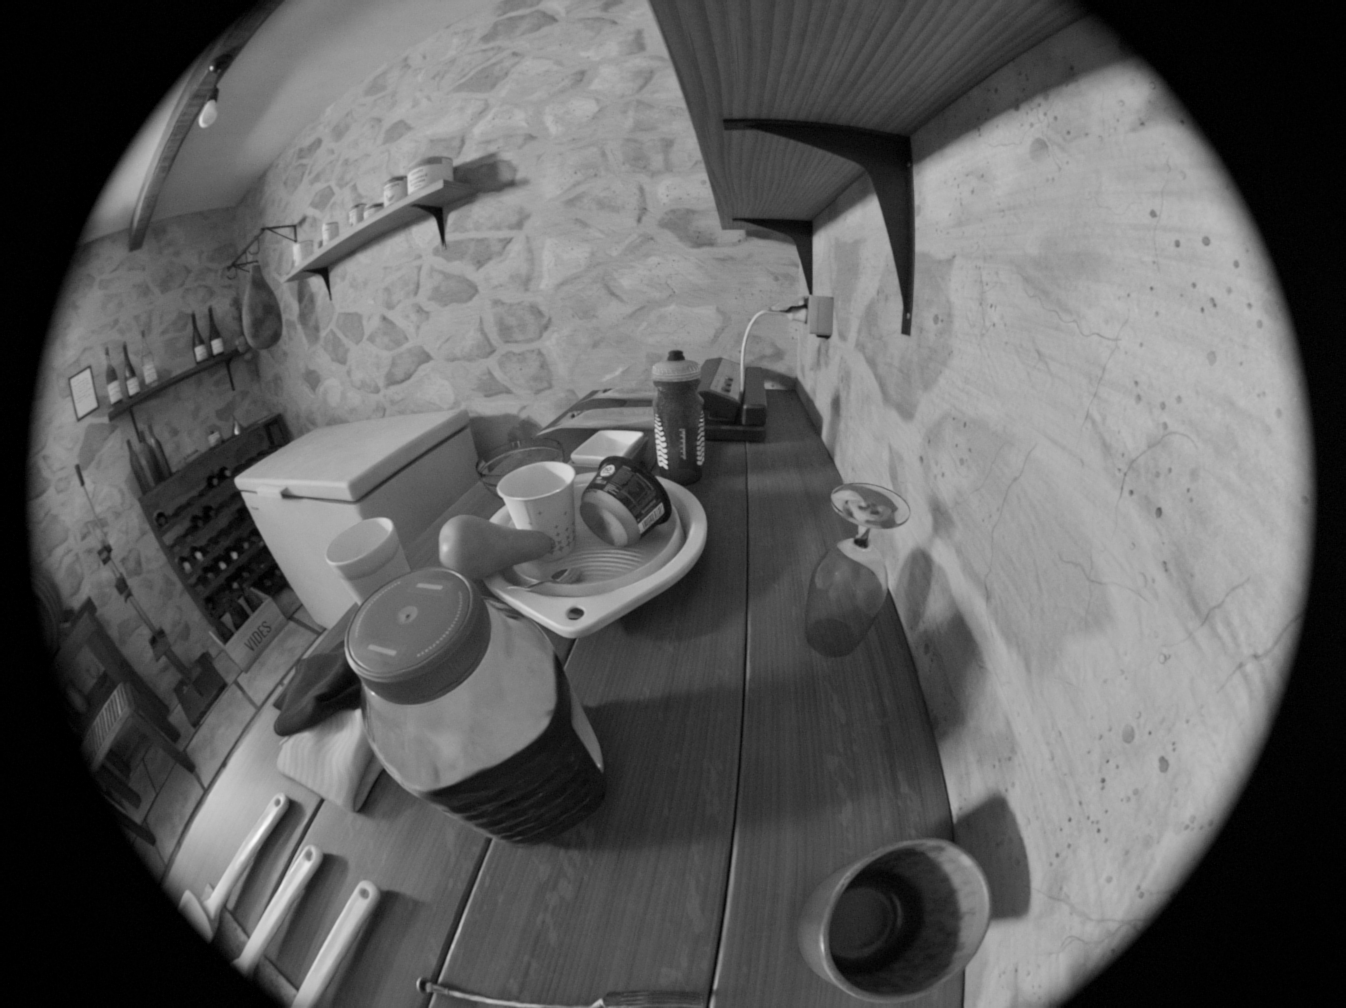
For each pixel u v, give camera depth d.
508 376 1.187
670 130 0.733
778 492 0.542
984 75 0.078
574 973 0.091
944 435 0.256
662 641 0.325
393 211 0.770
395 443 0.914
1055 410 0.128
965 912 0.066
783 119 0.223
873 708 0.242
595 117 0.725
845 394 0.550
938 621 0.246
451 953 0.085
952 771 0.173
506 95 0.680
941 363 0.252
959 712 0.189
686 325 1.026
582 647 0.321
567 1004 0.068
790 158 0.320
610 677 0.292
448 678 0.112
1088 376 0.101
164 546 0.696
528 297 1.041
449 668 0.113
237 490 1.316
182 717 0.564
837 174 0.352
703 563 0.416
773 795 0.196
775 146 0.289
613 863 0.160
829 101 0.177
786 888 0.138
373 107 0.647
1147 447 0.069
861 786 0.190
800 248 0.708
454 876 0.135
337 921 0.067
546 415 1.241
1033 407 0.146
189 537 0.959
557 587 0.344
